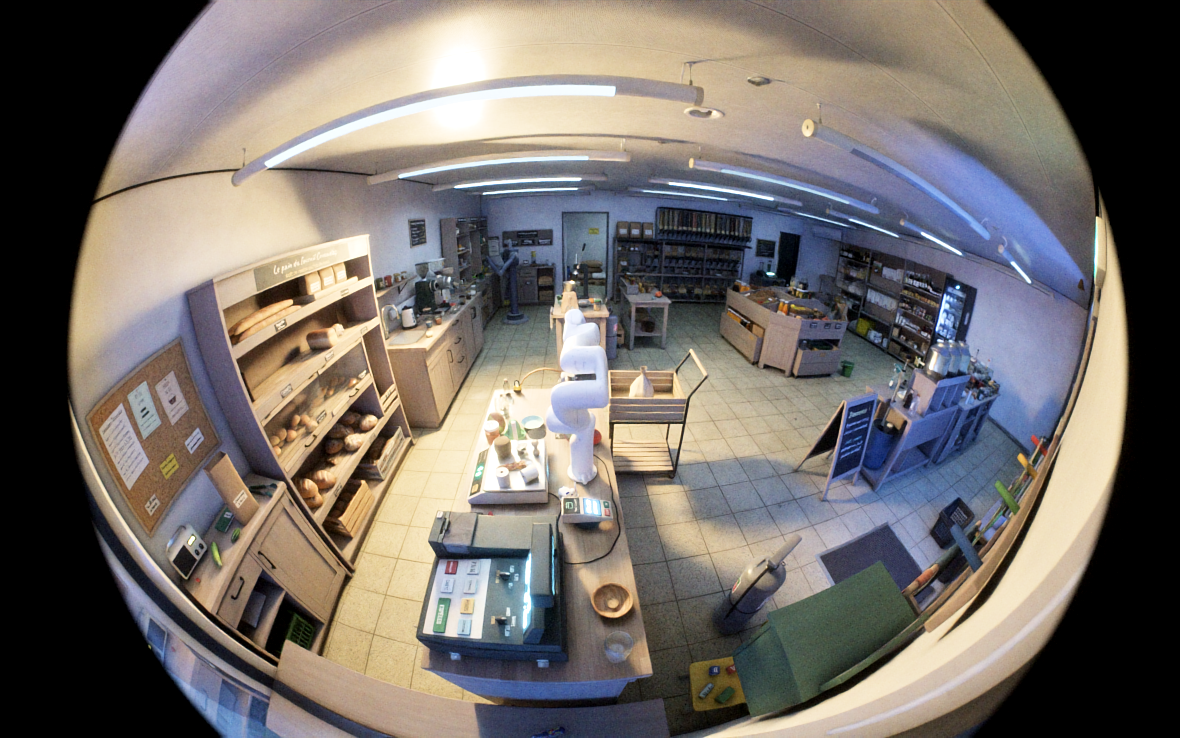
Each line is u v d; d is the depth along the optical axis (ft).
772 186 11.425
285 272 3.774
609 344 14.814
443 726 1.871
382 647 3.515
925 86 1.147
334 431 6.023
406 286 10.981
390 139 4.691
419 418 9.685
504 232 21.797
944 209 4.943
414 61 2.110
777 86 2.702
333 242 5.044
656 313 21.893
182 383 2.019
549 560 1.917
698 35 1.964
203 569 1.357
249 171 2.204
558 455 4.763
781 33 1.545
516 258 17.843
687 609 4.898
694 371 14.044
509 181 10.877
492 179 10.735
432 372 9.363
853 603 1.472
